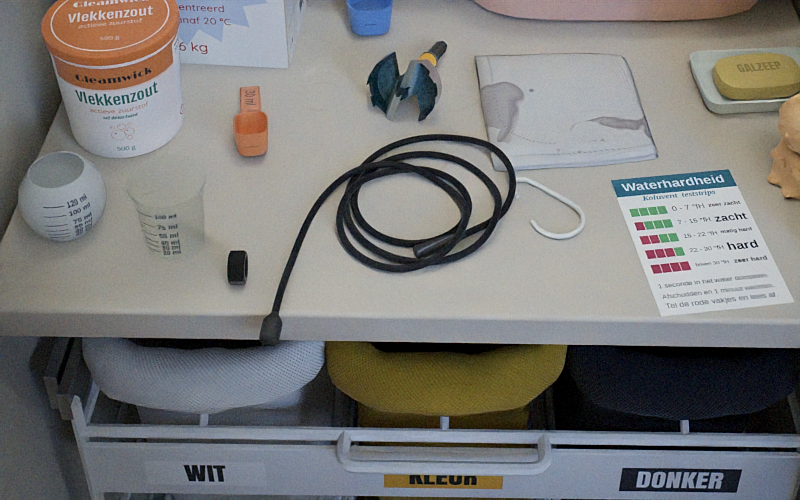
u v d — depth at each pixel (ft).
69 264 3.096
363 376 3.522
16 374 3.501
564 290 3.060
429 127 3.567
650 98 3.700
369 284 3.062
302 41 3.901
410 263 3.102
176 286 3.043
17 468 3.524
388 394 3.497
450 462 3.515
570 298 3.039
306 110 3.618
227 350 3.561
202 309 2.985
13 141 3.441
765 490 3.733
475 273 3.100
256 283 3.057
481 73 3.722
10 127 3.415
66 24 3.303
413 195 3.330
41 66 3.666
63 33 3.269
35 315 2.983
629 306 3.021
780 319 2.999
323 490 3.737
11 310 2.976
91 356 3.553
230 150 3.465
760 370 3.517
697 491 3.734
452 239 3.124
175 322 2.996
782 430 4.329
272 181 3.364
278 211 3.268
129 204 3.278
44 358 3.745
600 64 3.789
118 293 3.021
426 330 3.011
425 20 4.012
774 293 3.063
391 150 3.480
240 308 2.990
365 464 3.503
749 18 4.061
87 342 3.578
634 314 3.001
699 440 3.613
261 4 3.648
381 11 3.856
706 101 3.632
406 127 3.564
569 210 3.295
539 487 3.726
